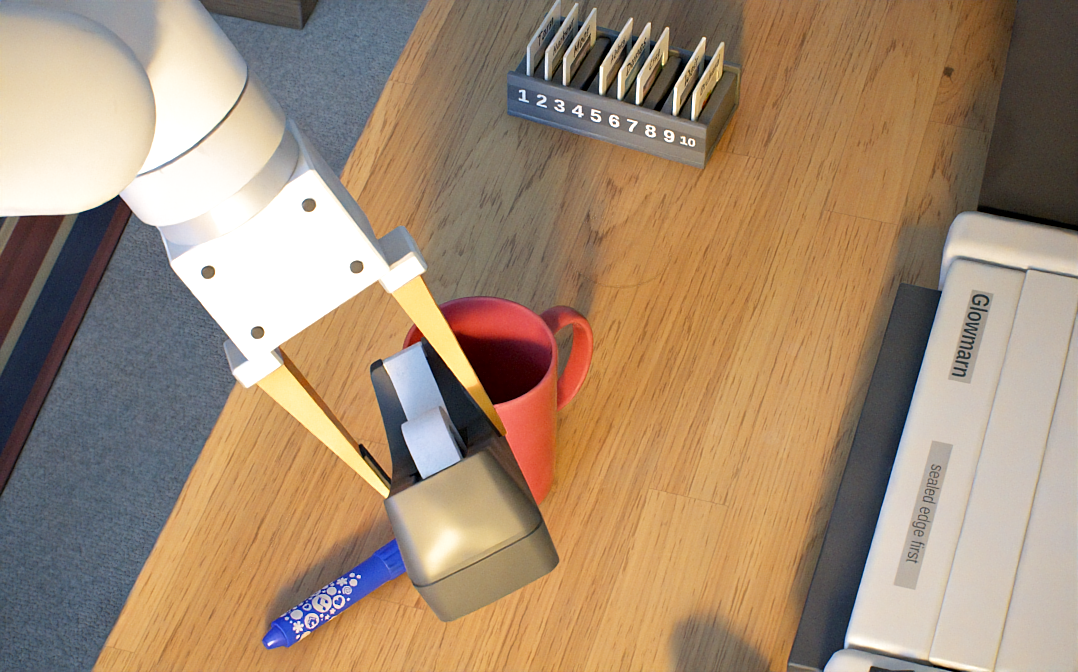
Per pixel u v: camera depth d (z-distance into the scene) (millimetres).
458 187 1643
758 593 1433
